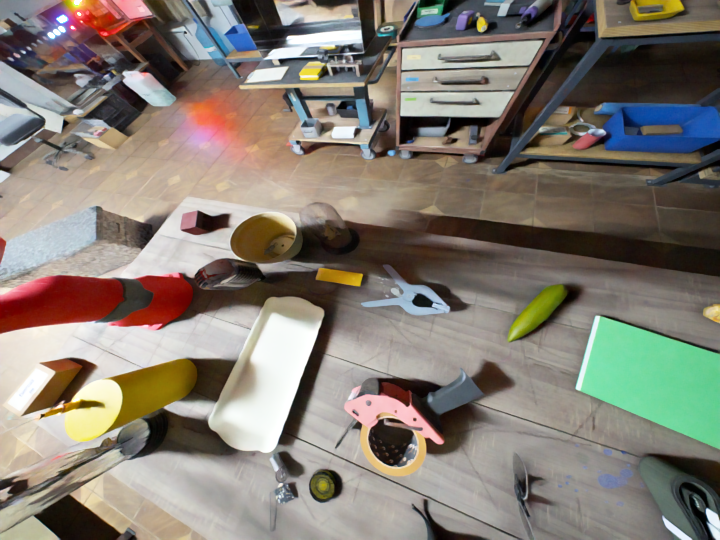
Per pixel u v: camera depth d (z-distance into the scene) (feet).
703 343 1.157
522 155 4.039
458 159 4.983
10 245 4.513
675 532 0.878
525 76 2.876
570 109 3.923
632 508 0.957
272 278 1.591
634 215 3.805
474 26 2.681
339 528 1.075
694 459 0.989
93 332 1.794
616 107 3.817
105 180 6.920
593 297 1.330
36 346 4.616
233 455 1.274
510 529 0.987
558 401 1.149
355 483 1.137
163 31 9.049
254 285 1.742
